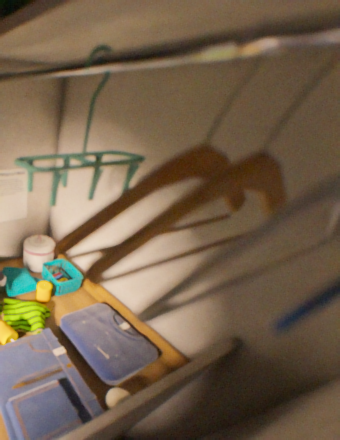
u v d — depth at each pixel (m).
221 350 0.500
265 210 0.312
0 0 0.500
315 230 0.378
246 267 0.476
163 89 0.516
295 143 0.369
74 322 0.783
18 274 1.039
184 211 0.217
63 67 0.398
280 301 0.444
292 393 0.469
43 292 0.893
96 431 0.378
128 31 0.384
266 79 0.377
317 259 0.385
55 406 0.561
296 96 0.355
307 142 0.358
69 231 0.252
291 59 0.349
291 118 0.365
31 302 0.878
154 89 0.533
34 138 0.852
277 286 0.441
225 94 0.427
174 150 0.533
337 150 0.336
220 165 0.284
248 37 0.193
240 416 0.578
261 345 0.493
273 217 0.169
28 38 0.440
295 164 0.376
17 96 0.744
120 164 0.421
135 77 0.563
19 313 0.864
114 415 0.393
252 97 0.397
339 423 0.249
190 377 0.526
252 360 0.517
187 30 0.372
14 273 1.042
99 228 0.262
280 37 0.184
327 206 0.359
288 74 0.355
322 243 0.302
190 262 0.577
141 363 0.667
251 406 0.548
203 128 0.472
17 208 1.013
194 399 0.687
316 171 0.359
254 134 0.408
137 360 0.672
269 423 0.404
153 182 0.251
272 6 0.275
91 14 0.312
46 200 1.053
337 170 0.341
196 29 0.366
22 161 0.428
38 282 1.001
